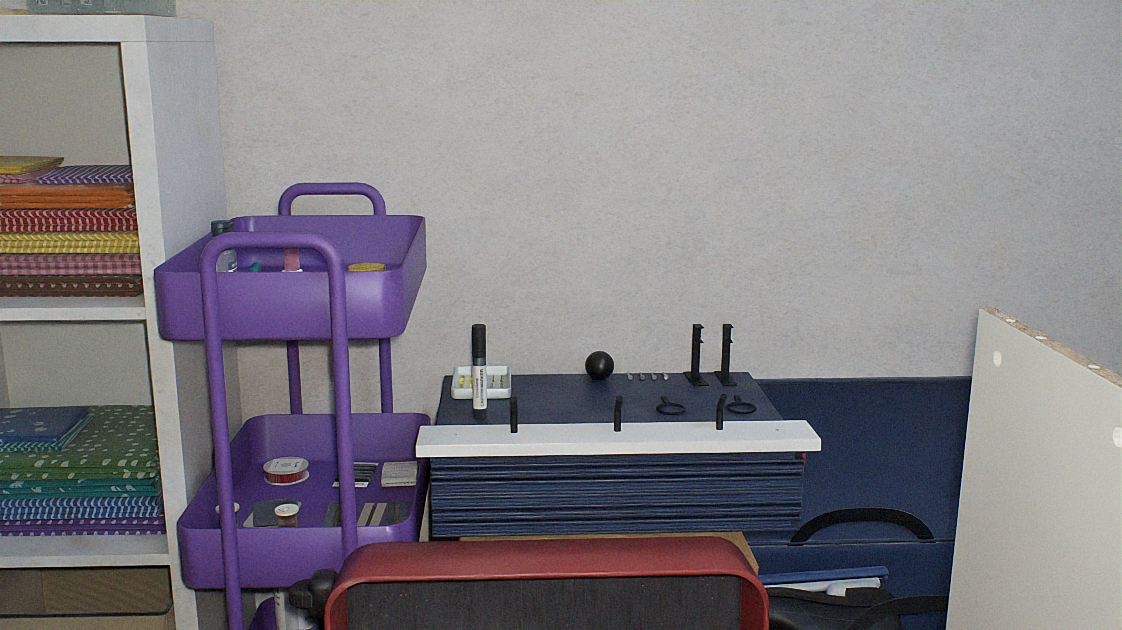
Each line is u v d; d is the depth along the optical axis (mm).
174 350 1328
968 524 985
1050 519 835
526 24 1559
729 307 1681
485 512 1323
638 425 1356
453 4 1547
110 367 1628
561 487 1321
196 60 1433
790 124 1615
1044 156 1648
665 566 1150
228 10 1533
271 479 1564
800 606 1630
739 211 1644
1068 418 807
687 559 1171
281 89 1564
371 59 1560
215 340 1174
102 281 1353
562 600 1244
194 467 1409
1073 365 799
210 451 1485
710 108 1603
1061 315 1713
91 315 1310
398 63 1563
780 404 1715
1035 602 859
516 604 1242
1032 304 1706
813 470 1737
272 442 1641
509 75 1576
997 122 1631
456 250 1636
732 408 1468
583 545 1216
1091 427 775
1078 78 1621
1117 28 1605
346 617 1231
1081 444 789
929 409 1730
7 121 1531
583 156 1611
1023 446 878
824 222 1655
